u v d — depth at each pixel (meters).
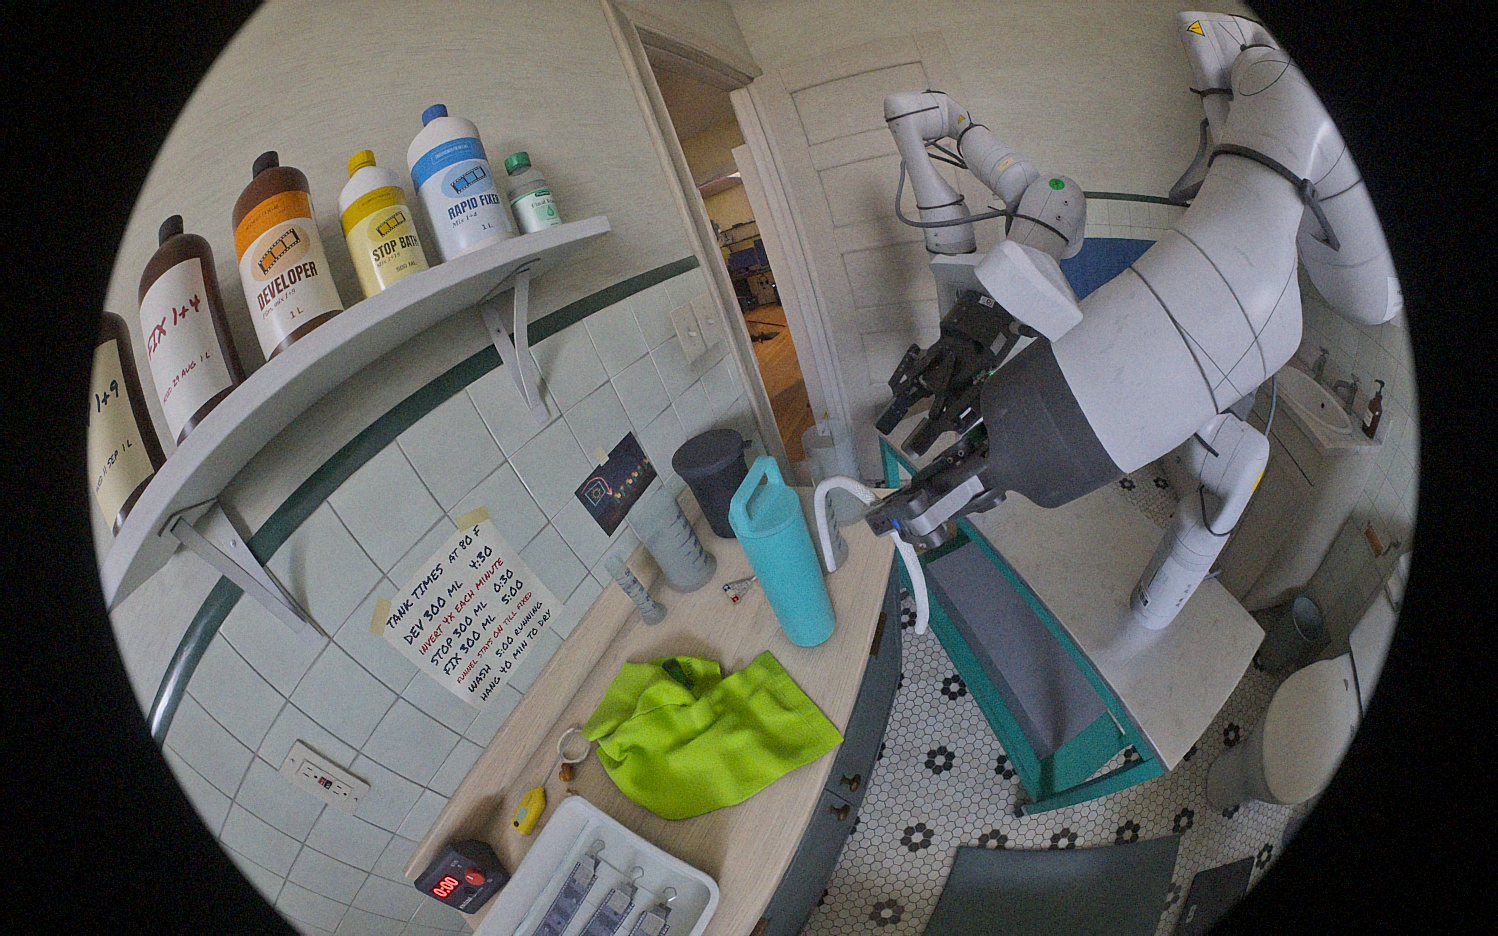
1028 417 0.125
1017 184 0.301
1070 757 0.500
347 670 0.199
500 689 0.372
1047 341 0.121
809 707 0.375
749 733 0.352
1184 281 0.059
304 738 0.112
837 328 1.588
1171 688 0.220
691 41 0.682
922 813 0.673
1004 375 0.143
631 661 0.500
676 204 0.712
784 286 1.784
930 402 1.623
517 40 0.298
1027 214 0.272
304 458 0.198
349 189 0.143
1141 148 0.601
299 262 0.117
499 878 0.181
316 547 0.201
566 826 0.255
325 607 0.197
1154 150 0.566
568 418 0.515
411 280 0.191
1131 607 0.347
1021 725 0.633
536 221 0.331
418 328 0.285
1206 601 0.264
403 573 0.291
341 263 0.211
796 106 1.062
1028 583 0.478
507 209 0.395
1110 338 0.090
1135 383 0.084
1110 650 0.323
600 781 0.335
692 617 0.548
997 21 0.569
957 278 0.309
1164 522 1.014
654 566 0.639
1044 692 0.622
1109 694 0.288
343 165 0.168
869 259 1.362
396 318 0.198
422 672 0.284
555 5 0.318
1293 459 0.279
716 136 2.625
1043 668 0.673
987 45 0.670
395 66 0.155
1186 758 0.322
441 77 0.227
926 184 0.466
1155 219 0.739
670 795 0.304
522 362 0.412
